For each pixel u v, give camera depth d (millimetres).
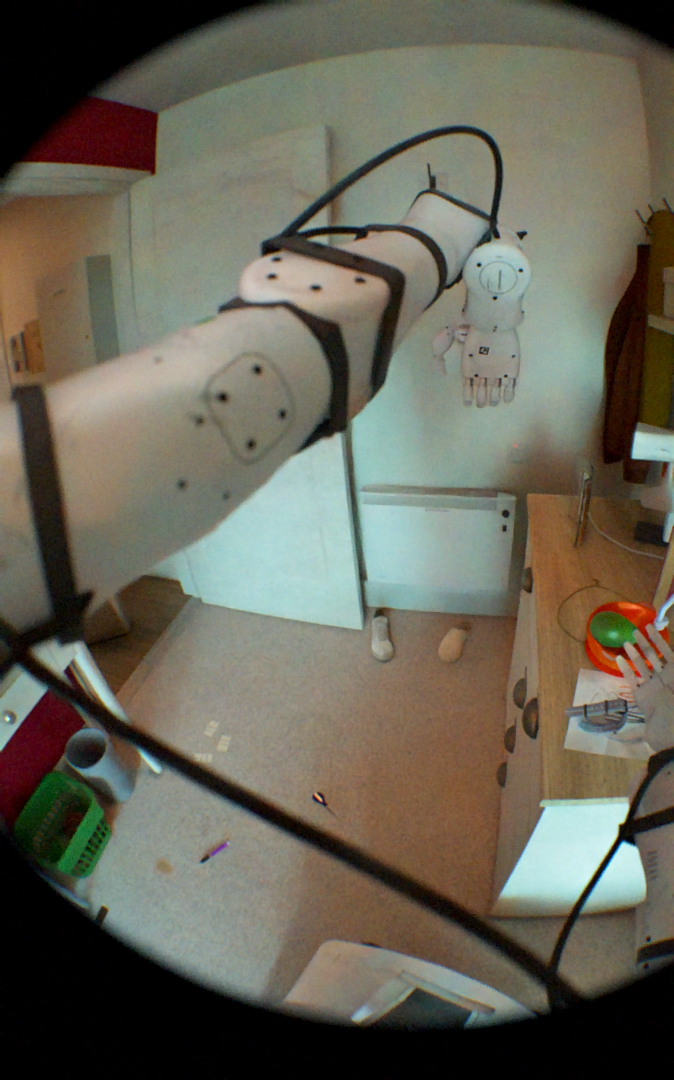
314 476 1717
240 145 1170
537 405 1654
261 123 1268
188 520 172
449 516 1822
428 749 1473
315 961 559
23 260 1616
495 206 398
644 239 1293
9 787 839
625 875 667
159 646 1899
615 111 1071
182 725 1513
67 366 1696
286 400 201
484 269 461
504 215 1355
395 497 1823
